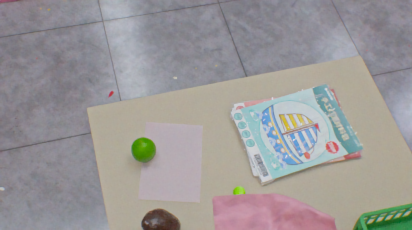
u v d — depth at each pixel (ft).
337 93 4.356
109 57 7.366
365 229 3.404
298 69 4.453
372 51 7.841
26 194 6.209
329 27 8.020
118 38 7.557
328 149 4.002
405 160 4.074
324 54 7.730
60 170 6.407
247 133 4.015
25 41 7.386
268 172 3.856
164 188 3.771
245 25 7.895
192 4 8.027
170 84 7.214
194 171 3.862
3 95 6.894
